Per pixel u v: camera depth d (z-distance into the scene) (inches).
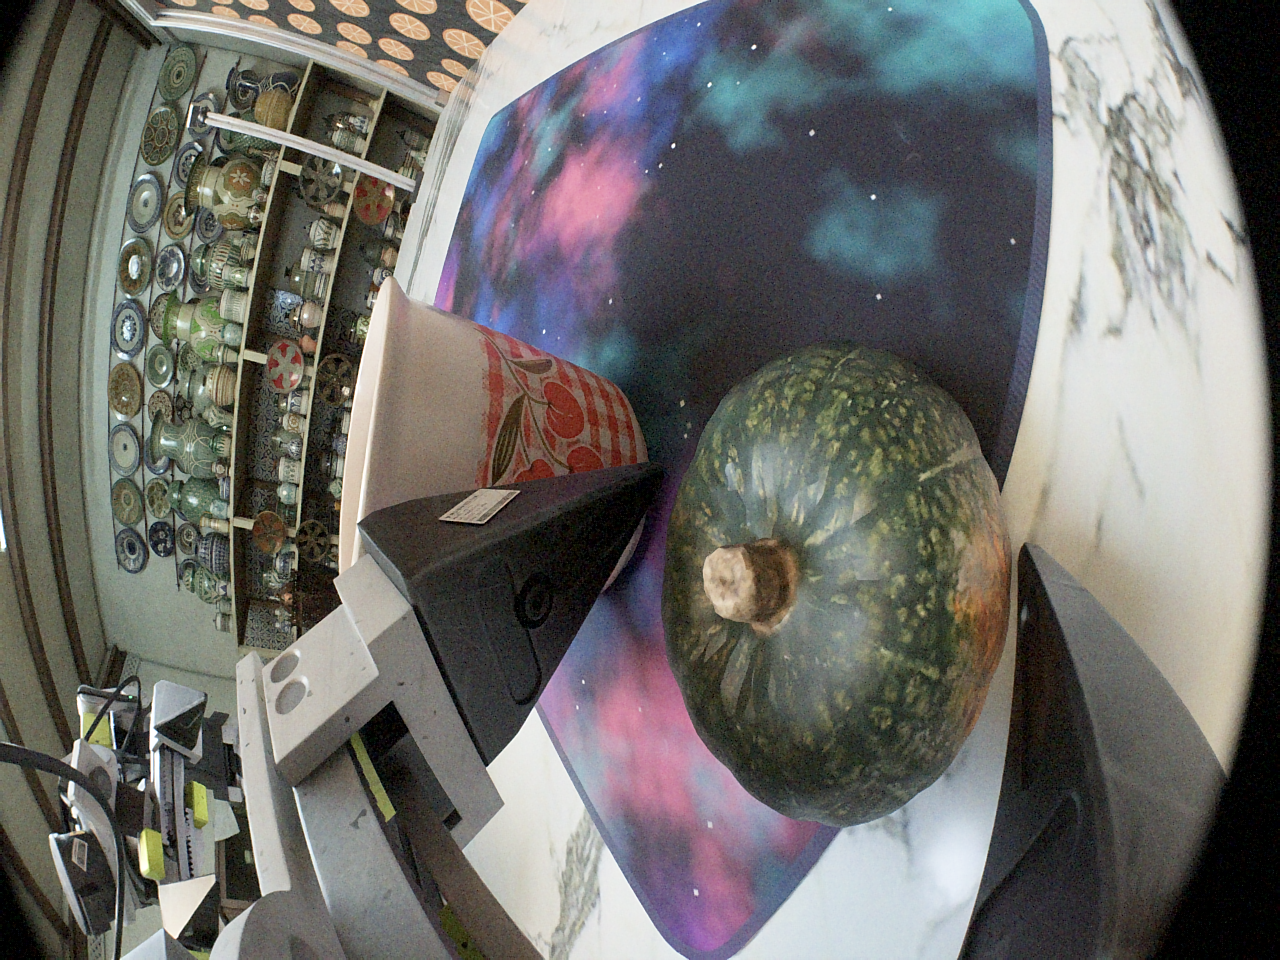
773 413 2.48
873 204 3.57
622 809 5.43
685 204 5.90
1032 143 1.98
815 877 3.23
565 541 2.90
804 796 1.98
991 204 2.47
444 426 3.76
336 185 76.58
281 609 100.58
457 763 2.37
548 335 8.69
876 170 3.53
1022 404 2.30
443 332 4.06
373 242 99.56
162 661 89.33
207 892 3.53
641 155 6.91
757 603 2.05
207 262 67.52
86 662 51.51
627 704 5.67
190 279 71.38
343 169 88.18
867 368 2.20
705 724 2.61
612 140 7.75
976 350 2.69
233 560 86.23
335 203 79.50
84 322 49.63
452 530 2.48
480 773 2.51
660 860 4.75
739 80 5.19
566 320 8.19
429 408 3.67
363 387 5.42
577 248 8.23
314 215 91.63
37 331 26.80
